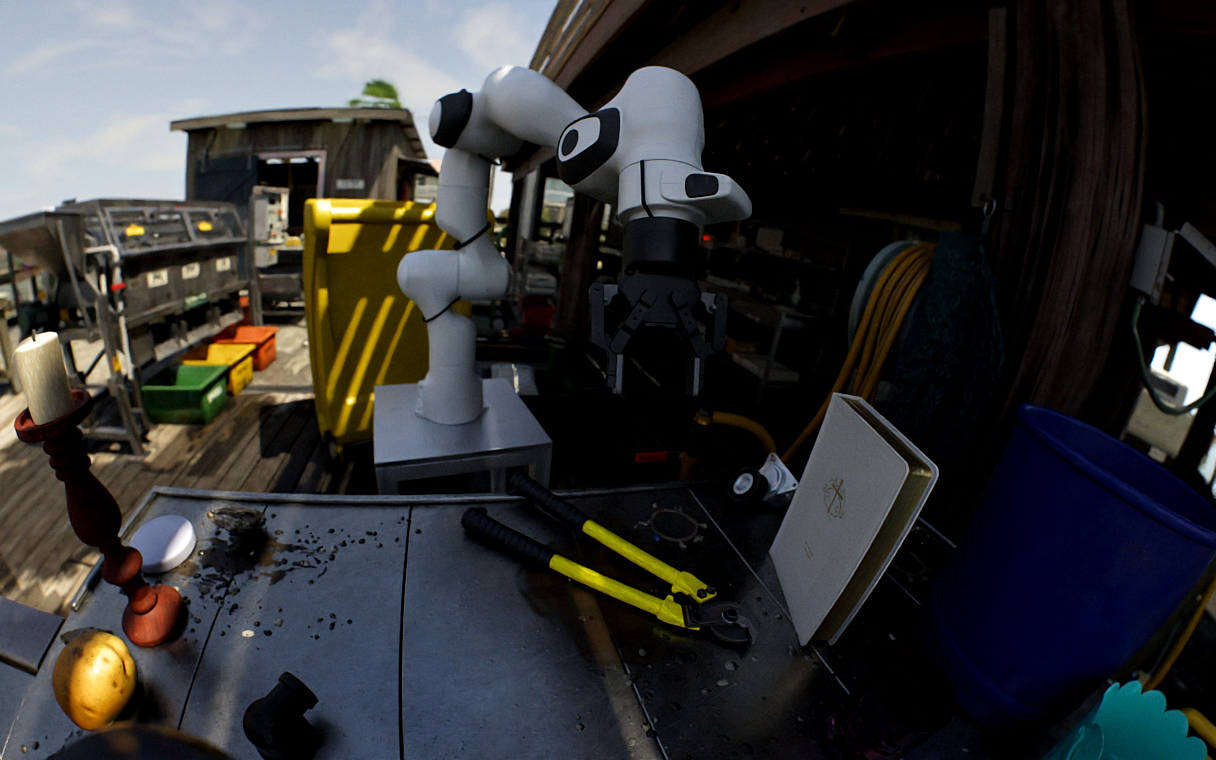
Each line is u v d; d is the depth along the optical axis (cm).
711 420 64.4
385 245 160.5
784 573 44.8
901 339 66.9
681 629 37.9
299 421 212.8
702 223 39.5
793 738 26.7
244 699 20.0
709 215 37.8
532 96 50.2
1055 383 42.9
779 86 128.1
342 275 152.2
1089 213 33.7
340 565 36.6
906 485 28.7
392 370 186.0
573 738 25.9
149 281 147.2
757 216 437.2
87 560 76.5
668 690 31.2
